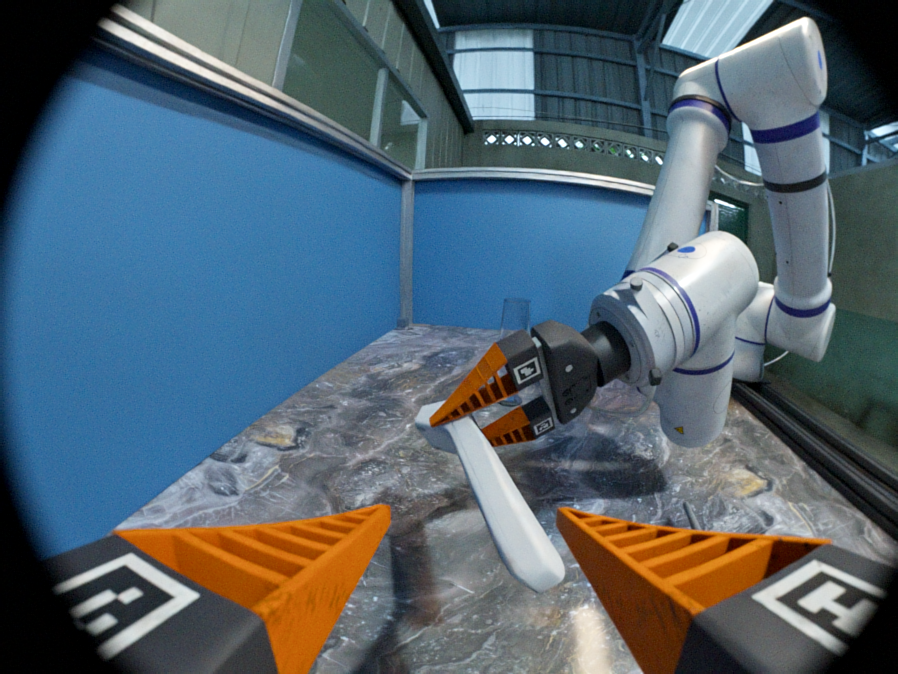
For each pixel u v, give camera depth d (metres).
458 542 0.279
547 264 1.060
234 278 0.387
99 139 0.116
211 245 0.325
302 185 0.513
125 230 0.176
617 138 2.468
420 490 0.358
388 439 0.464
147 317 0.228
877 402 0.970
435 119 1.741
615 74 2.275
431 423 0.215
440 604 0.200
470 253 1.098
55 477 0.100
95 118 0.104
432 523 0.304
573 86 2.442
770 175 0.294
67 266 0.118
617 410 0.570
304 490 0.324
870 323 1.082
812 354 0.385
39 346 0.098
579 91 2.453
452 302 1.166
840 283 1.390
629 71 2.220
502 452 0.447
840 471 0.213
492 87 2.624
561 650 0.147
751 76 0.201
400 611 0.187
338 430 0.472
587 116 2.548
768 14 1.011
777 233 0.358
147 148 0.172
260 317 0.464
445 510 0.326
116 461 0.170
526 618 0.184
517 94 2.595
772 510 0.231
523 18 2.137
